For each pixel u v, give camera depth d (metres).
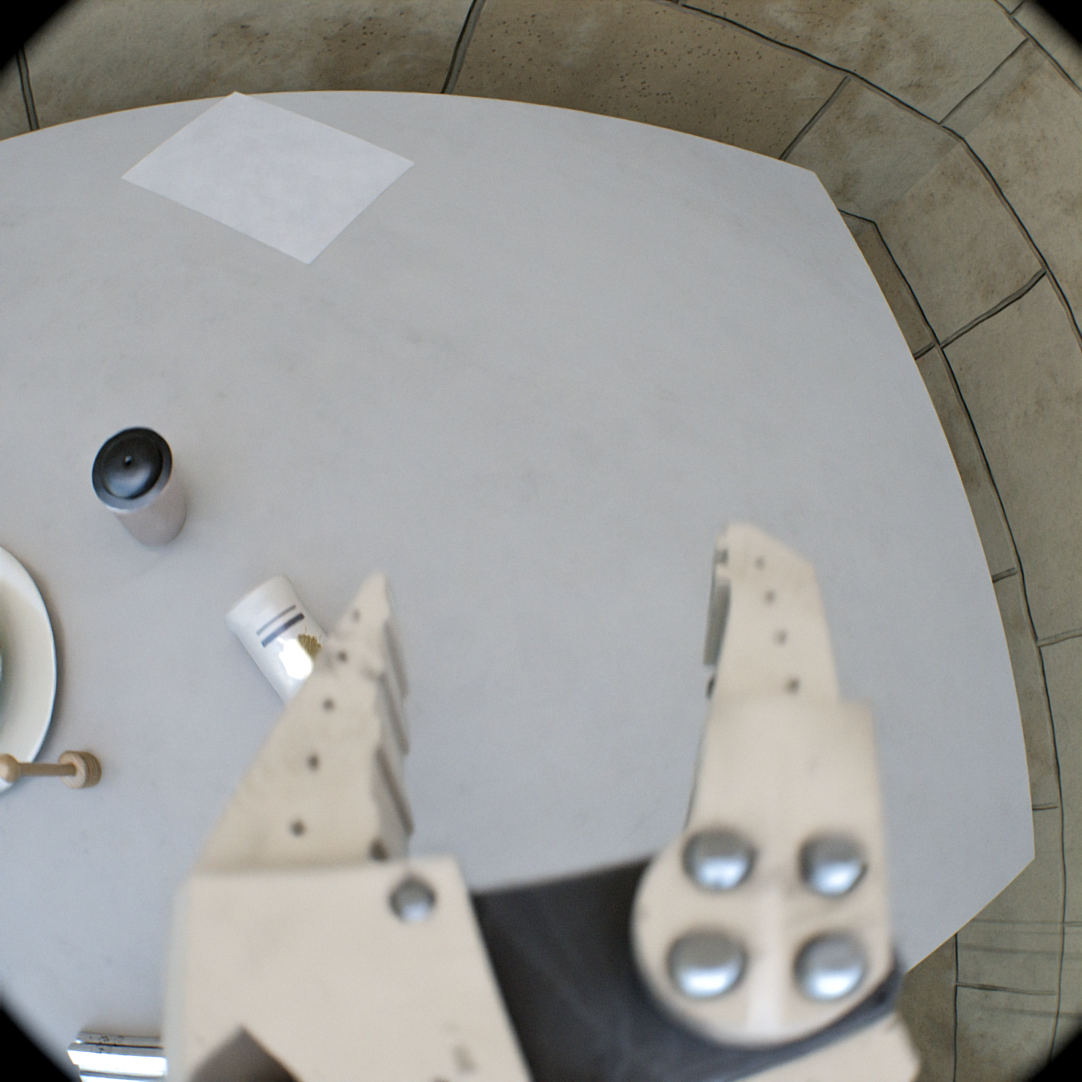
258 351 0.381
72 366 0.331
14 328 0.319
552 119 0.556
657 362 0.487
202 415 0.356
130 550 0.318
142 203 0.382
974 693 0.509
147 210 0.382
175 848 0.277
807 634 0.086
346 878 0.051
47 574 0.293
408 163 0.474
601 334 0.477
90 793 0.267
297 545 0.355
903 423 0.582
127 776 0.279
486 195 0.489
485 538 0.396
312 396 0.385
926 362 1.016
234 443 0.359
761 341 0.539
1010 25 0.521
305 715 0.078
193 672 0.312
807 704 0.062
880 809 0.050
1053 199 0.678
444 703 0.356
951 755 0.476
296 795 0.066
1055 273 0.720
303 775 0.069
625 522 0.432
